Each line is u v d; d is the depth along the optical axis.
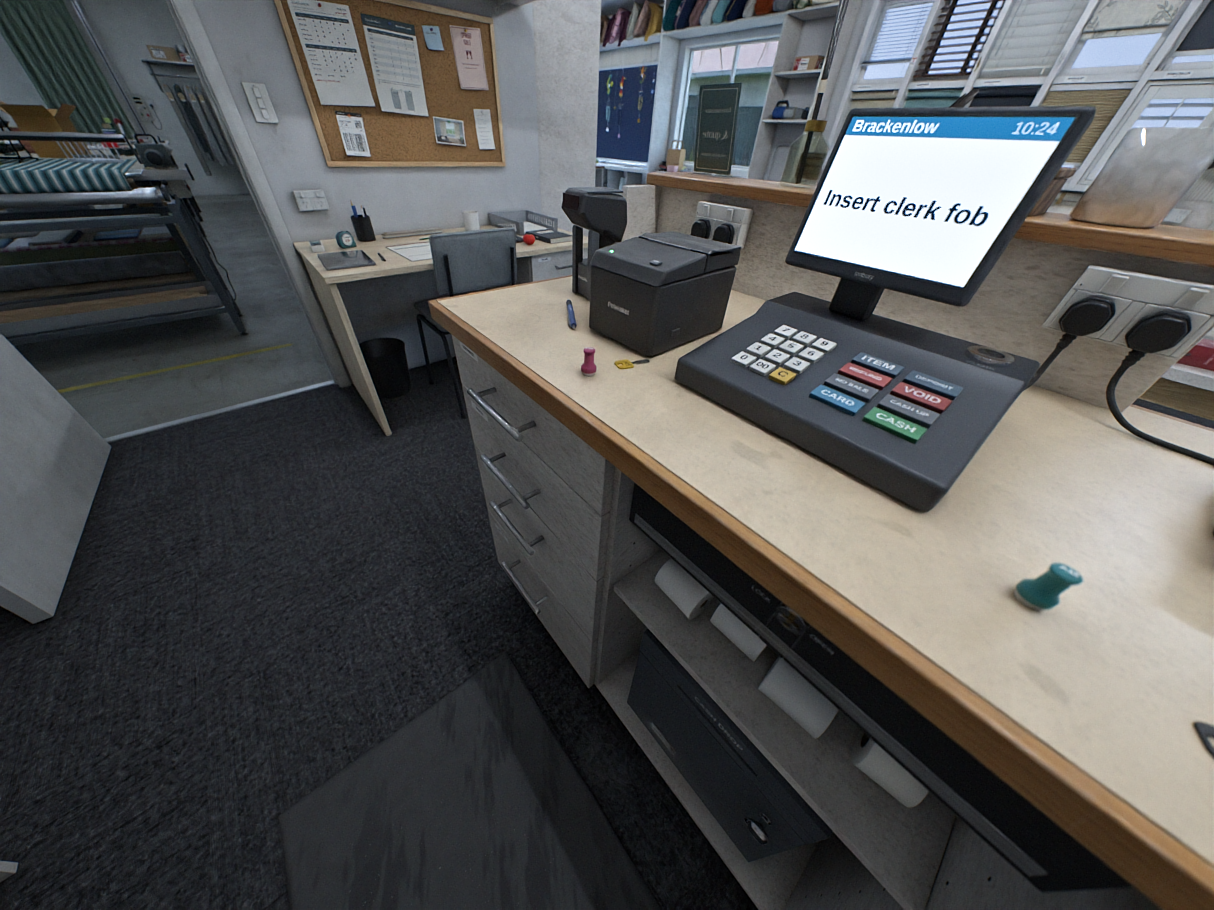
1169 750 0.212
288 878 0.759
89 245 2.850
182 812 0.830
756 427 0.439
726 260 0.570
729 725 0.588
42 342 2.472
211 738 0.931
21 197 1.949
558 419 0.490
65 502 1.346
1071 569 0.260
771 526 0.326
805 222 0.502
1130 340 0.436
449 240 1.532
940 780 0.284
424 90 1.770
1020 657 0.249
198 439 1.790
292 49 1.467
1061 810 0.207
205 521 1.430
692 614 0.609
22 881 0.748
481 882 0.765
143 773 0.877
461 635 1.144
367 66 1.618
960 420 0.375
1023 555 0.313
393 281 2.040
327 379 2.254
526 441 0.657
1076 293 0.466
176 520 1.428
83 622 1.131
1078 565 0.307
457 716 0.980
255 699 0.997
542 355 0.560
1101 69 2.565
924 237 0.420
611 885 0.768
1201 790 0.199
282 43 1.456
